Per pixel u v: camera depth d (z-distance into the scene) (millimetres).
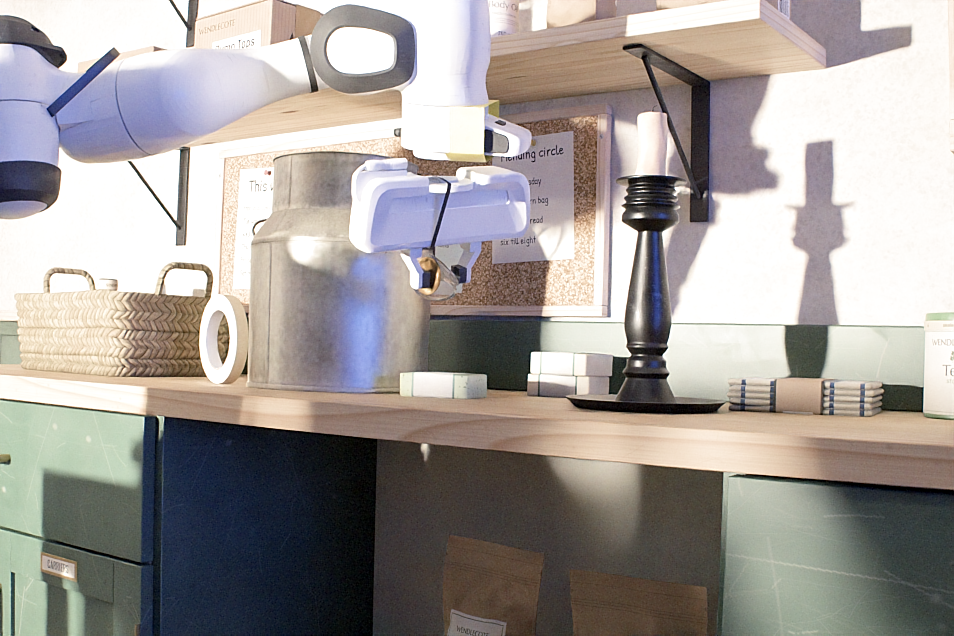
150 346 1513
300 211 1285
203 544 1306
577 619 1100
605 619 1083
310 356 1255
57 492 1348
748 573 818
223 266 1808
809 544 792
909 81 1180
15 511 1406
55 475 1351
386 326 1276
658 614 1050
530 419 927
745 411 1097
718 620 852
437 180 1105
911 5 1180
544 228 1442
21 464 1399
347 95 1463
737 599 823
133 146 1131
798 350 1230
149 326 1509
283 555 1419
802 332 1228
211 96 1128
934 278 1159
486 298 1493
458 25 1033
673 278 1343
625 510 1339
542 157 1447
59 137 1138
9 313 2168
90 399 1294
